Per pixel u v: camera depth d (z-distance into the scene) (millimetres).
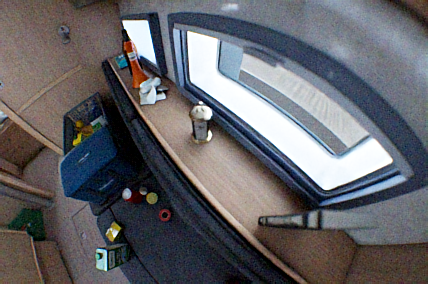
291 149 321
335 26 88
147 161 319
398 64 55
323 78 120
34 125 435
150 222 552
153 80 405
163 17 292
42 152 1005
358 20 64
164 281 399
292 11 112
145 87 382
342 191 200
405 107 67
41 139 517
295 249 224
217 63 465
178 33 281
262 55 146
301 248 224
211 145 358
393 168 103
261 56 148
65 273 416
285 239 238
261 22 152
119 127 846
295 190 284
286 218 162
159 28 338
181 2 214
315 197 272
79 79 593
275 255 218
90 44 508
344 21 77
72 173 386
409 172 70
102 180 472
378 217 144
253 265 200
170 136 362
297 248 225
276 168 297
